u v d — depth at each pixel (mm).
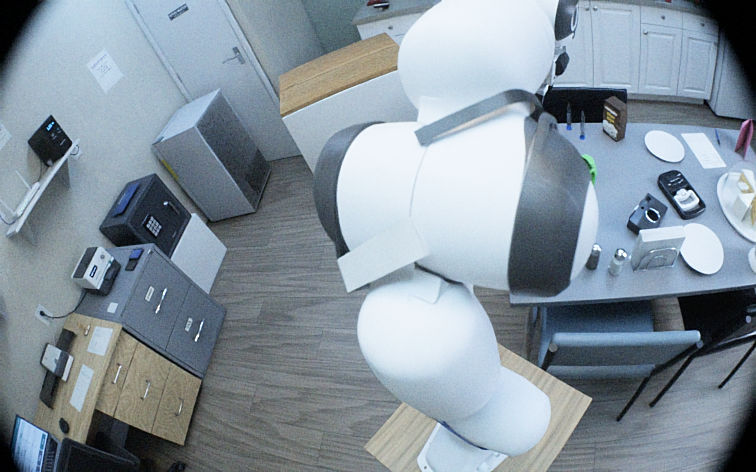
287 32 2485
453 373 253
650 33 1670
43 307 1472
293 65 2586
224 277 2446
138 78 2125
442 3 228
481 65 205
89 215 1839
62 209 1636
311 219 2493
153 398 1572
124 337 1462
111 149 1981
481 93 217
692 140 987
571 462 1173
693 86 1810
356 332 1884
